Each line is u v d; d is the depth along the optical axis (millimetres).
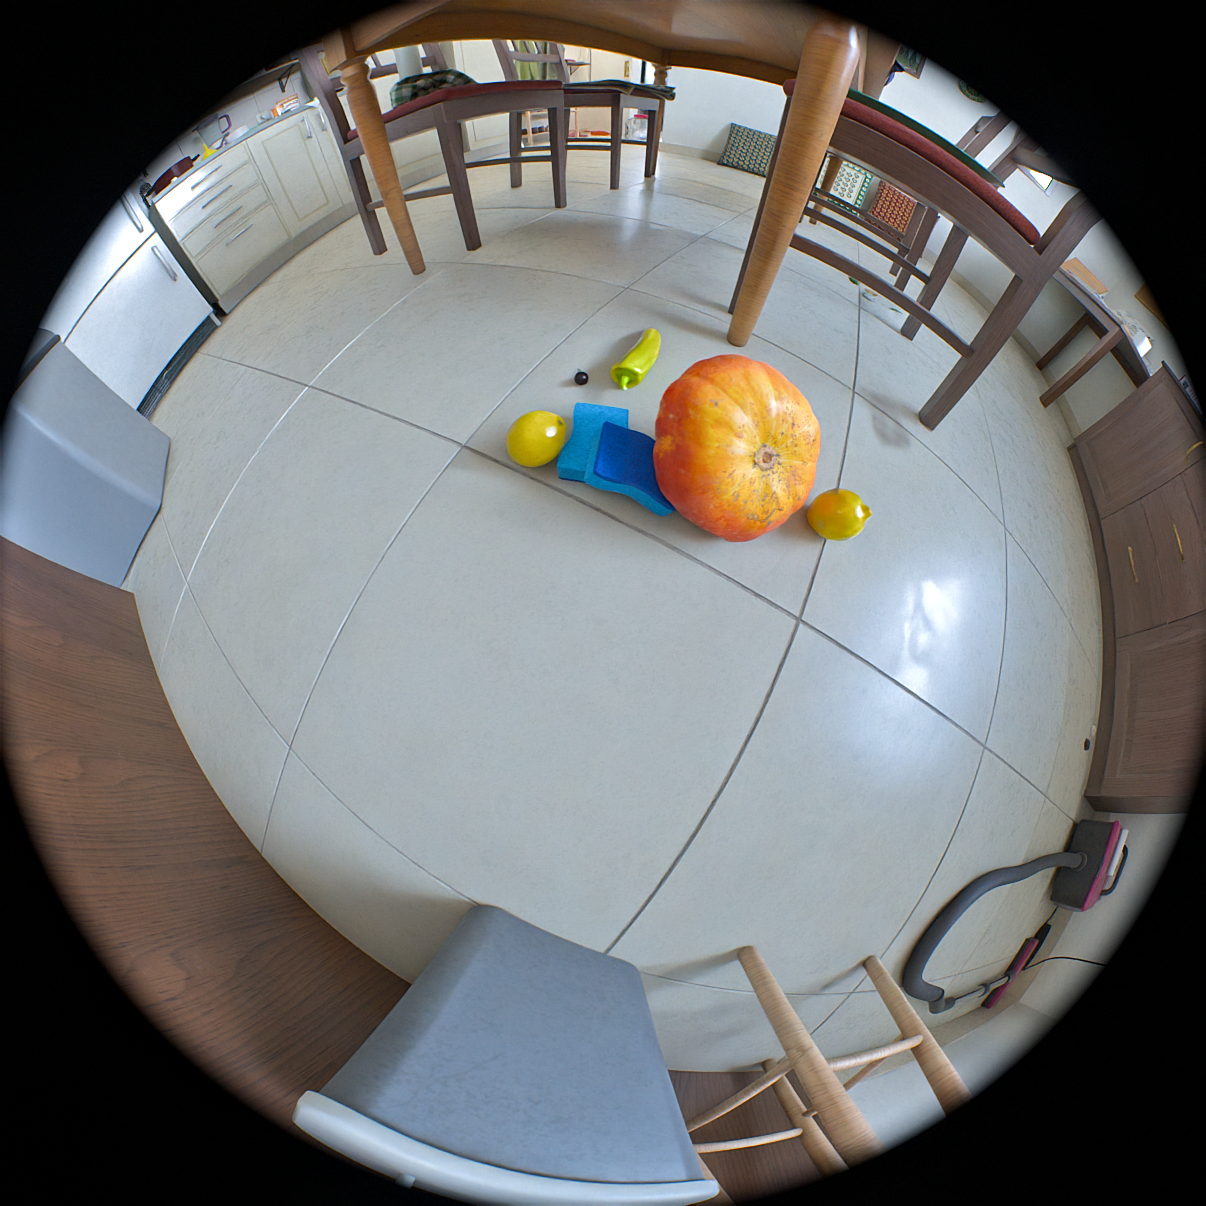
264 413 437
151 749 193
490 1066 71
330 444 406
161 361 433
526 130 1190
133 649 263
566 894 278
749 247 343
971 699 323
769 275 314
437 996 118
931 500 400
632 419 410
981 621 353
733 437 256
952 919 198
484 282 508
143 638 309
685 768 314
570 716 326
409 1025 81
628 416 380
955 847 265
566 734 321
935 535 385
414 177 928
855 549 374
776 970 239
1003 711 315
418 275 536
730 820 299
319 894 251
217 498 390
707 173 925
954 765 301
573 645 342
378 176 253
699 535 372
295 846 267
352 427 413
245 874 199
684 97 641
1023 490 435
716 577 361
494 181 821
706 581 360
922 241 359
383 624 343
